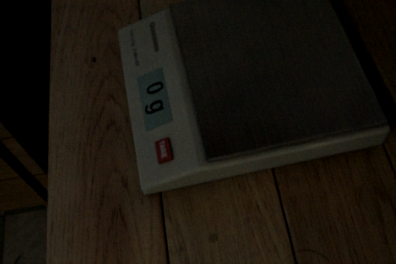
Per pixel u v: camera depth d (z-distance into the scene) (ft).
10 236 4.427
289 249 1.557
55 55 2.056
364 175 1.664
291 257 1.543
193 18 1.876
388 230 1.560
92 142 1.819
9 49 3.492
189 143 1.636
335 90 1.654
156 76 1.818
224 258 1.558
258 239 1.581
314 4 1.864
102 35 2.093
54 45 2.085
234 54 1.769
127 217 1.654
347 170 1.679
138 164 1.681
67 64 2.025
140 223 1.639
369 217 1.587
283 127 1.595
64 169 1.769
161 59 1.847
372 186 1.642
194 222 1.629
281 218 1.612
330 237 1.564
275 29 1.815
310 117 1.607
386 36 1.971
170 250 1.586
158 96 1.773
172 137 1.673
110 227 1.640
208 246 1.583
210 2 1.913
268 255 1.552
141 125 1.747
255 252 1.560
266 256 1.551
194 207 1.656
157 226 1.629
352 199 1.624
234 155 1.564
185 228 1.620
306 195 1.644
